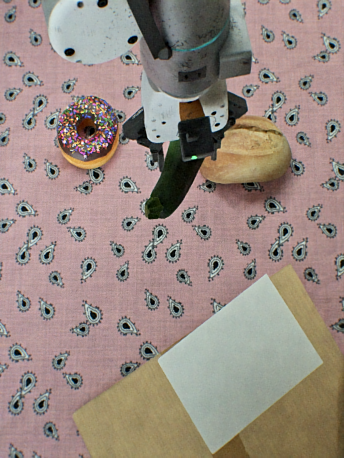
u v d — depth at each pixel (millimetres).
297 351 1453
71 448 1410
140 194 1547
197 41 949
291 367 1445
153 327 1472
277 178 1554
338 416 1420
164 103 1072
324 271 1500
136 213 1536
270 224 1527
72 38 897
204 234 1522
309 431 1412
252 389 1434
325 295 1487
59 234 1524
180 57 967
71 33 891
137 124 1128
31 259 1511
